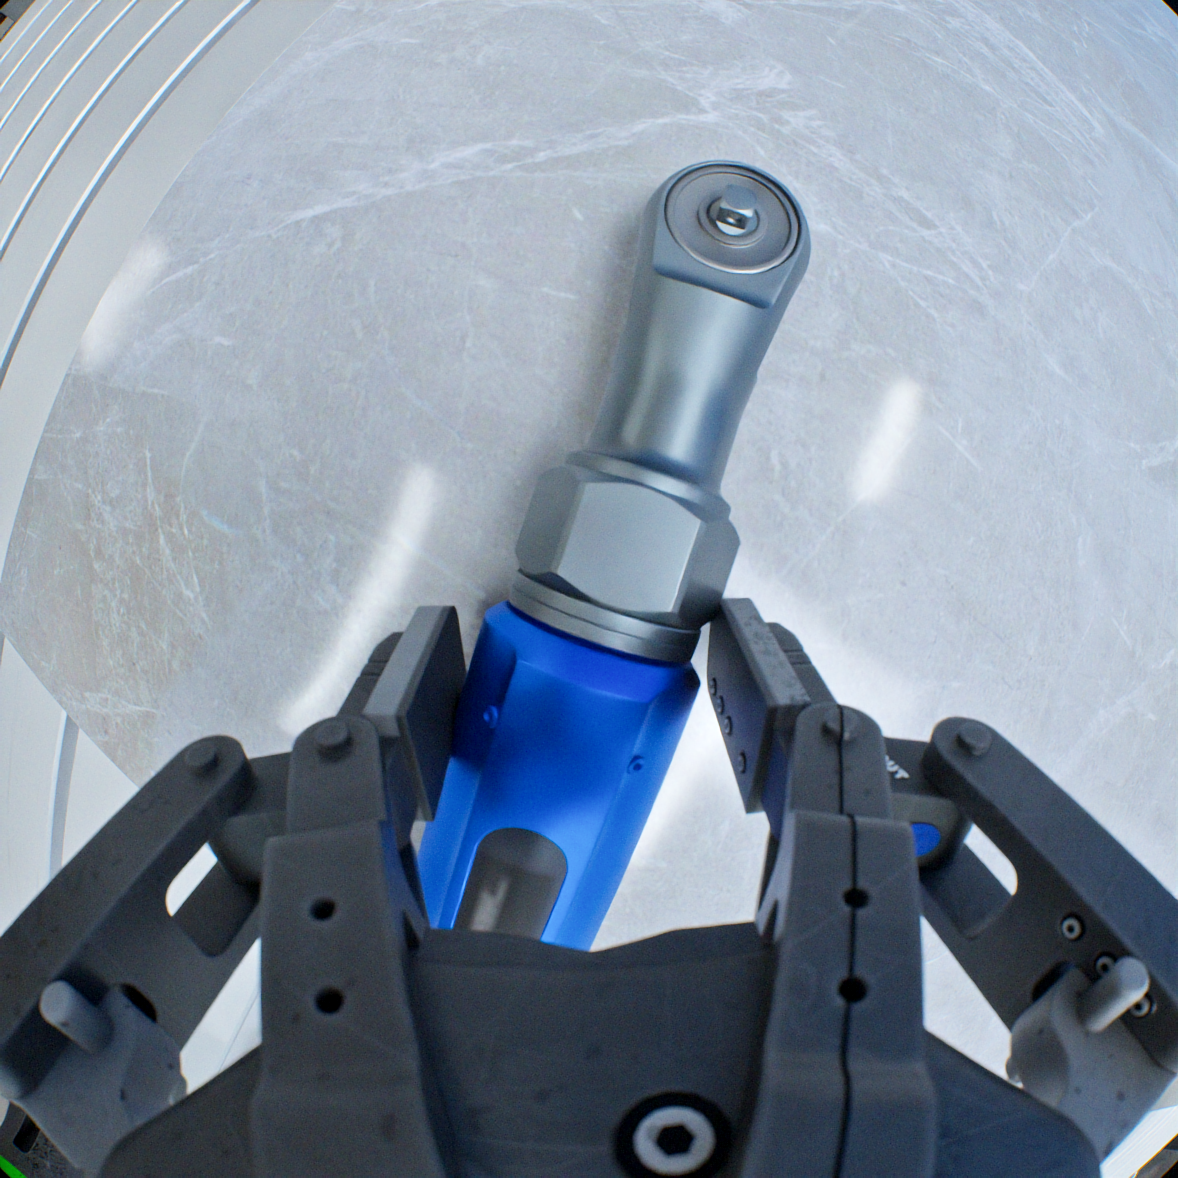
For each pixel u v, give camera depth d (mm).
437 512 125
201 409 123
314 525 126
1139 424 118
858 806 54
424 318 120
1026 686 128
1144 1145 199
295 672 130
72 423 124
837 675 128
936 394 120
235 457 125
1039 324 116
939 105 108
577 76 111
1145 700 128
